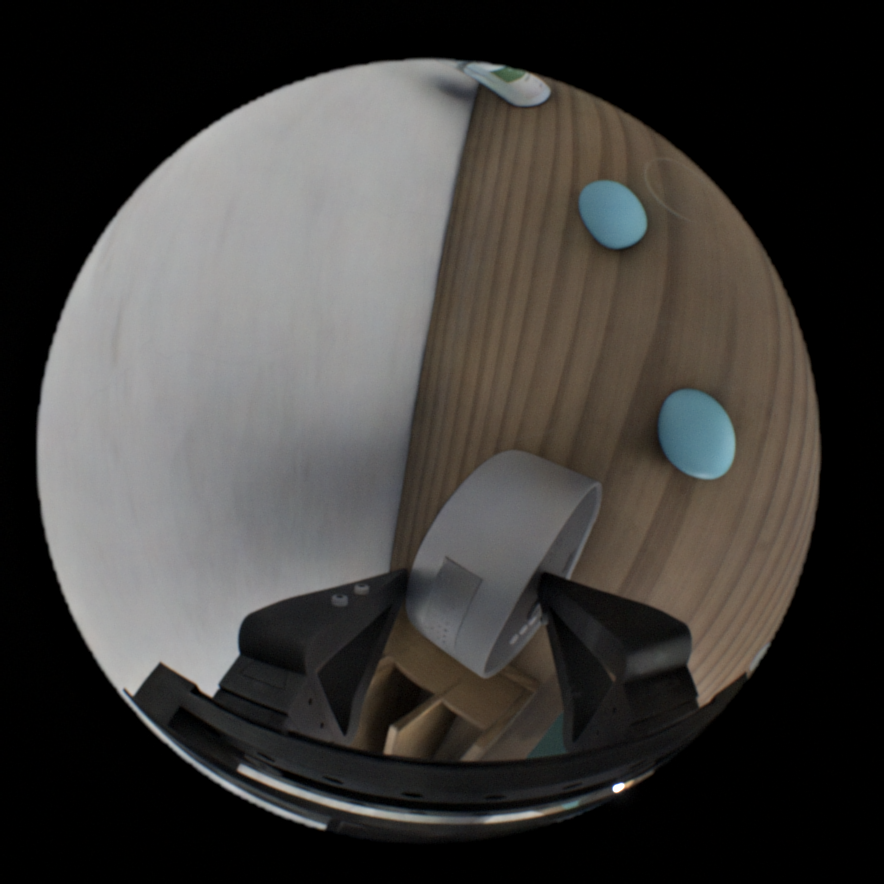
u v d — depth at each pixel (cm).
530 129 14.8
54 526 7.5
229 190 10.6
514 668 21.5
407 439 26.4
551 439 18.6
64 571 7.9
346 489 23.5
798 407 8.2
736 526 11.8
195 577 16.3
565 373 17.6
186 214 9.6
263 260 13.9
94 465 10.2
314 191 14.0
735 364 11.1
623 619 7.0
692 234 10.8
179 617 15.7
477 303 20.5
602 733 5.3
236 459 16.7
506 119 15.6
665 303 13.2
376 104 12.7
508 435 20.4
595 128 11.7
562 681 8.9
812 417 7.0
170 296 11.1
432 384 23.7
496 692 19.3
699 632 12.9
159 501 13.7
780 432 9.5
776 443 9.8
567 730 7.5
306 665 6.3
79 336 7.6
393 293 20.7
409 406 25.4
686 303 12.4
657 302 13.5
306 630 6.9
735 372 11.2
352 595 9.8
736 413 11.5
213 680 18.4
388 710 23.9
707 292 11.3
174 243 10.0
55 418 7.3
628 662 5.4
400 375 23.7
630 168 11.7
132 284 9.2
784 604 7.7
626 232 12.3
